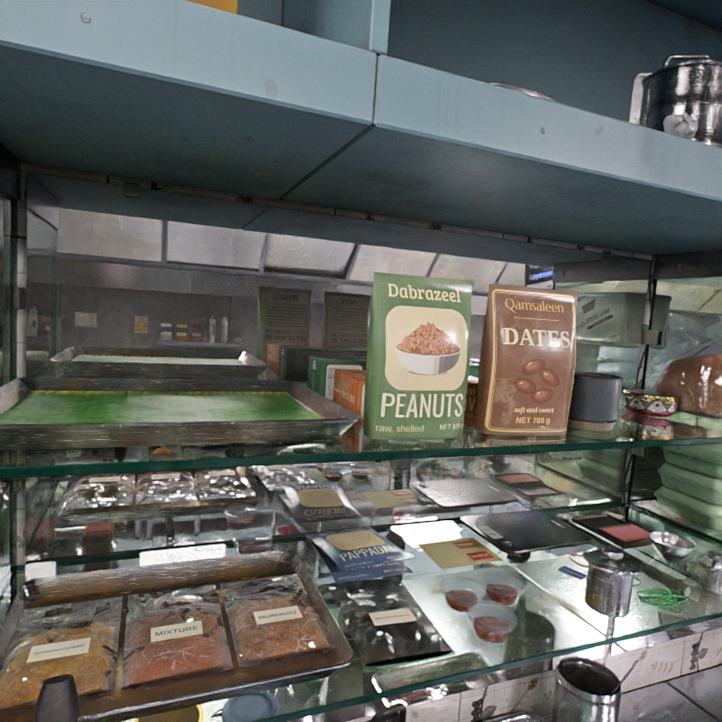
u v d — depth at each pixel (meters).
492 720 1.218
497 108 0.571
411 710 1.170
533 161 0.604
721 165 0.712
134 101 0.502
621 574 0.773
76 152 0.698
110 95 0.491
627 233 1.012
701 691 1.431
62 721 0.425
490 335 0.684
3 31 0.402
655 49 1.193
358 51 0.507
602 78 1.147
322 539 0.937
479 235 1.091
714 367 0.918
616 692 1.216
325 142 0.586
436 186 0.749
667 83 0.886
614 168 0.643
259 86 0.476
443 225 1.057
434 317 0.635
